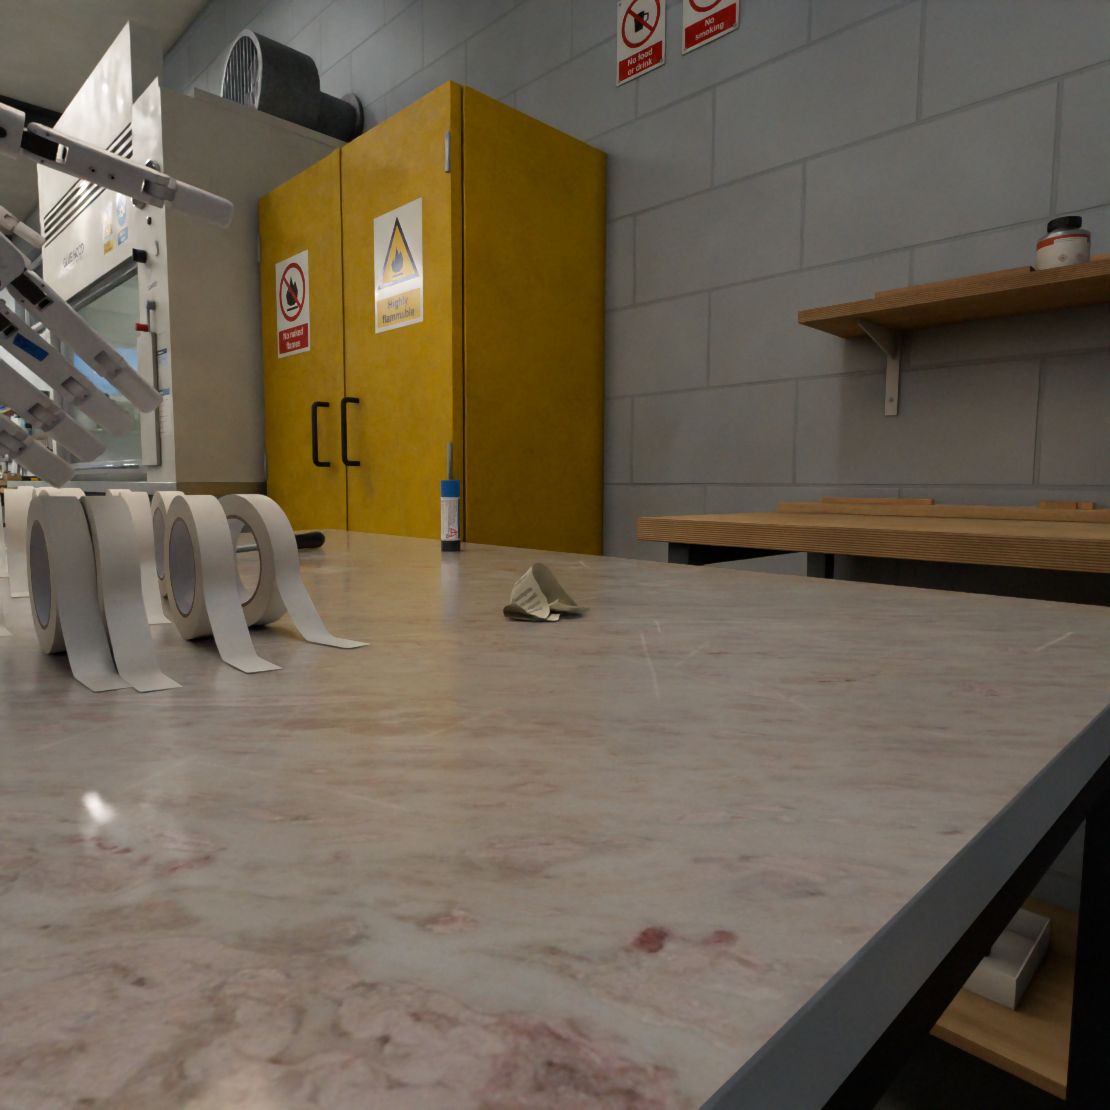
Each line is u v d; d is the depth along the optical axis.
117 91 2.303
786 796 0.215
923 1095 1.101
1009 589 1.325
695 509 1.784
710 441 1.743
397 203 1.717
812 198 1.535
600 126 1.919
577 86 1.966
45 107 4.585
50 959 0.140
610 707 0.299
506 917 0.154
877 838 0.190
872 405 1.475
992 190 1.306
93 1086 0.111
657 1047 0.119
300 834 0.190
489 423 1.692
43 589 0.407
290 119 2.482
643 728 0.274
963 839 0.189
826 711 0.296
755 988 0.133
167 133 2.069
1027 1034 0.956
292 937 0.147
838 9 1.475
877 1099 0.184
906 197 1.407
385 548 1.018
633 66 1.831
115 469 2.660
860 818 0.201
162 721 0.279
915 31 1.378
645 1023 0.124
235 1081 0.112
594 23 1.913
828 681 0.341
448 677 0.344
